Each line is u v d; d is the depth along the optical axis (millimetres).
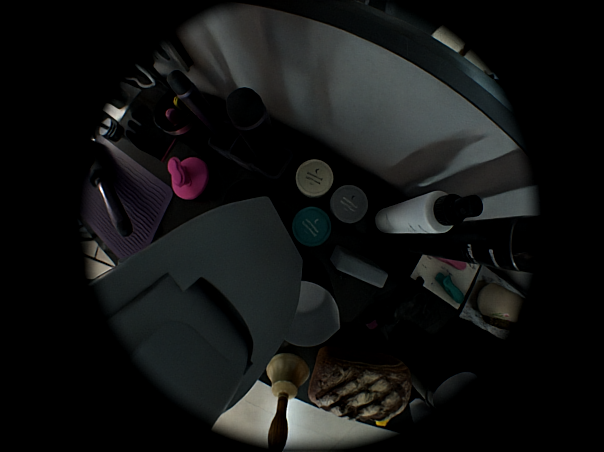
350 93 172
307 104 230
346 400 189
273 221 117
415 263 301
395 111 161
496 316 243
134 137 321
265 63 185
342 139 269
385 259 302
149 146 319
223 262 74
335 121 235
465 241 155
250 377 70
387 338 289
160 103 233
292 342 199
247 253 85
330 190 312
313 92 200
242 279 79
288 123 311
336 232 306
